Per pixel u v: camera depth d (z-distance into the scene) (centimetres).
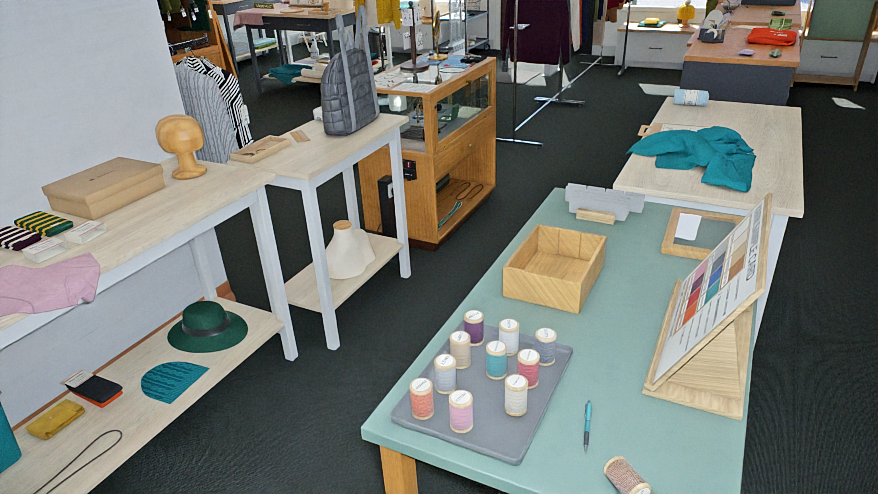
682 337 128.1
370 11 603.2
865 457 219.3
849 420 234.8
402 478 128.0
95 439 211.4
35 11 207.4
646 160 235.6
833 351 270.3
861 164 452.2
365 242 312.7
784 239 359.2
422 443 118.1
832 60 645.2
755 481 212.2
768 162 229.1
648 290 161.1
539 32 509.5
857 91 615.4
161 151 263.0
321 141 270.4
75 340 243.5
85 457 205.2
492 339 145.0
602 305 155.9
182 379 236.9
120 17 235.0
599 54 803.5
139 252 190.3
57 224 200.5
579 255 175.5
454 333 135.3
